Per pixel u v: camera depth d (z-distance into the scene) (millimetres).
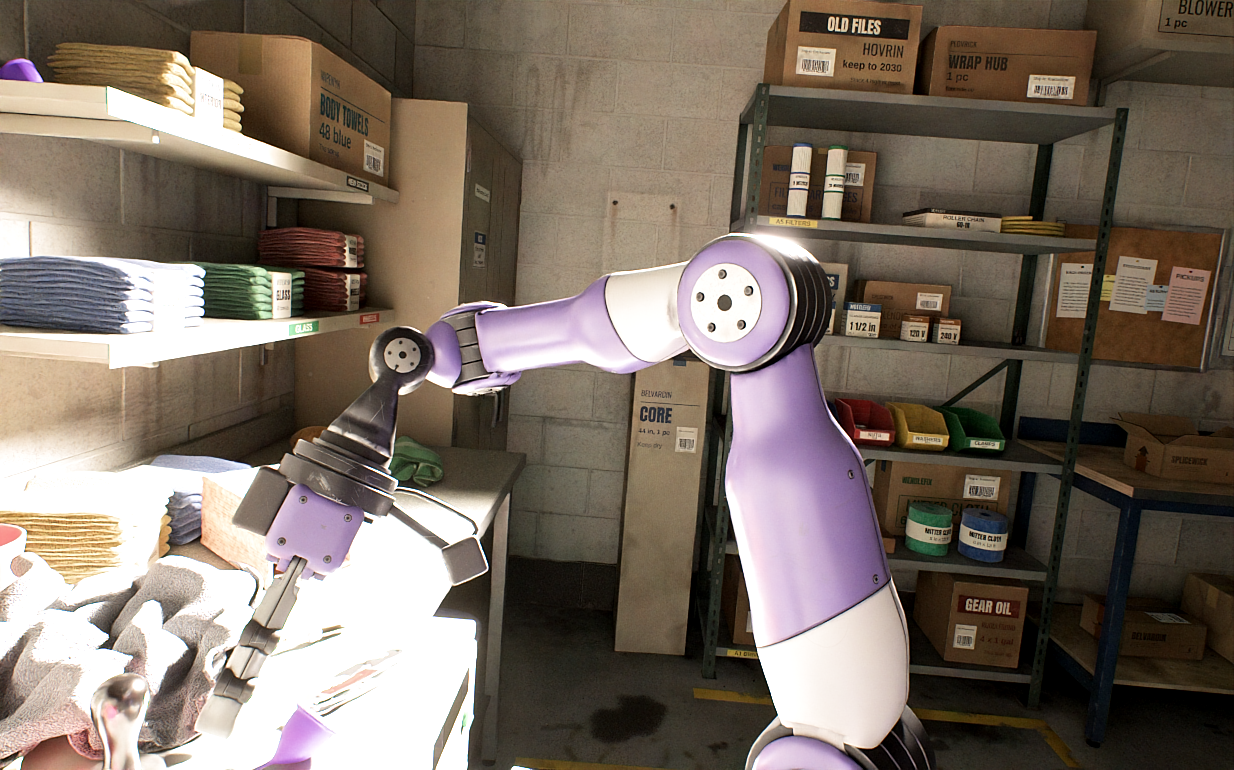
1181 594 2990
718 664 2716
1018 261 2861
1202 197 2808
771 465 329
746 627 2629
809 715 322
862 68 2411
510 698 2401
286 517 398
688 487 2686
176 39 1444
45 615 677
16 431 1139
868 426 2786
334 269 1830
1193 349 2861
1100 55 2607
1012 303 2880
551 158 2880
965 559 2591
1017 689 2700
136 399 1409
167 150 1274
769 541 329
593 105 2851
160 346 1008
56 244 1188
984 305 2885
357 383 2041
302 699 663
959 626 2611
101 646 685
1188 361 2867
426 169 1966
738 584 2614
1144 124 2785
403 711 685
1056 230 2475
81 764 585
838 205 2447
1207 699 2732
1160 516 2959
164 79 1051
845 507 324
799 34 2399
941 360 2916
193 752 608
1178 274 2828
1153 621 2559
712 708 2431
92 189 1257
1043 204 2793
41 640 649
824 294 355
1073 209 2830
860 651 314
